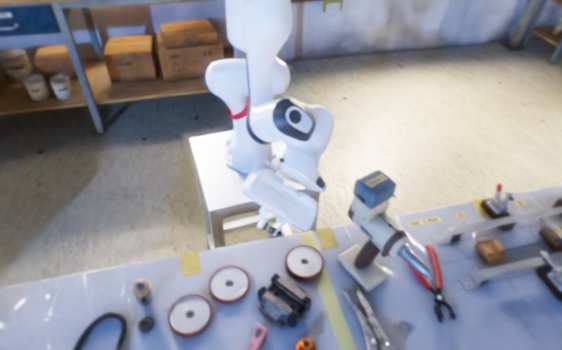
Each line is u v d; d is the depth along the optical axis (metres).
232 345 0.879
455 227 1.103
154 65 2.697
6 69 2.622
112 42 2.679
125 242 1.989
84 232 2.026
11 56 2.584
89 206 2.156
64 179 2.302
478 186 2.362
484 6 3.555
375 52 3.590
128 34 2.952
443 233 1.115
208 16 3.012
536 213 1.150
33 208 2.134
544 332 0.923
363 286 0.983
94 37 2.792
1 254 1.915
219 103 2.926
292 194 0.927
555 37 3.576
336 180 2.364
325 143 0.948
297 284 0.996
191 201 2.206
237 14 1.074
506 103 3.045
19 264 1.877
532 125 2.840
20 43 2.811
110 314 0.909
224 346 0.877
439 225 1.151
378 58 3.524
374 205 0.839
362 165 2.469
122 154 2.478
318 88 3.121
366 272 1.002
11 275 1.834
